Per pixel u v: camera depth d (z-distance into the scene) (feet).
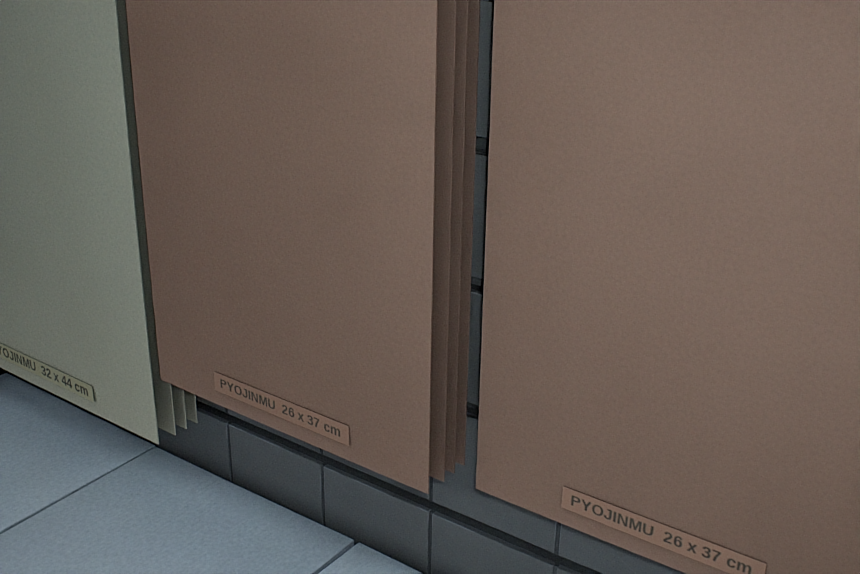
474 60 2.044
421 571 2.732
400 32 1.944
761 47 1.636
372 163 2.078
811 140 1.638
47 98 2.642
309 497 2.908
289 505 2.973
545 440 2.148
